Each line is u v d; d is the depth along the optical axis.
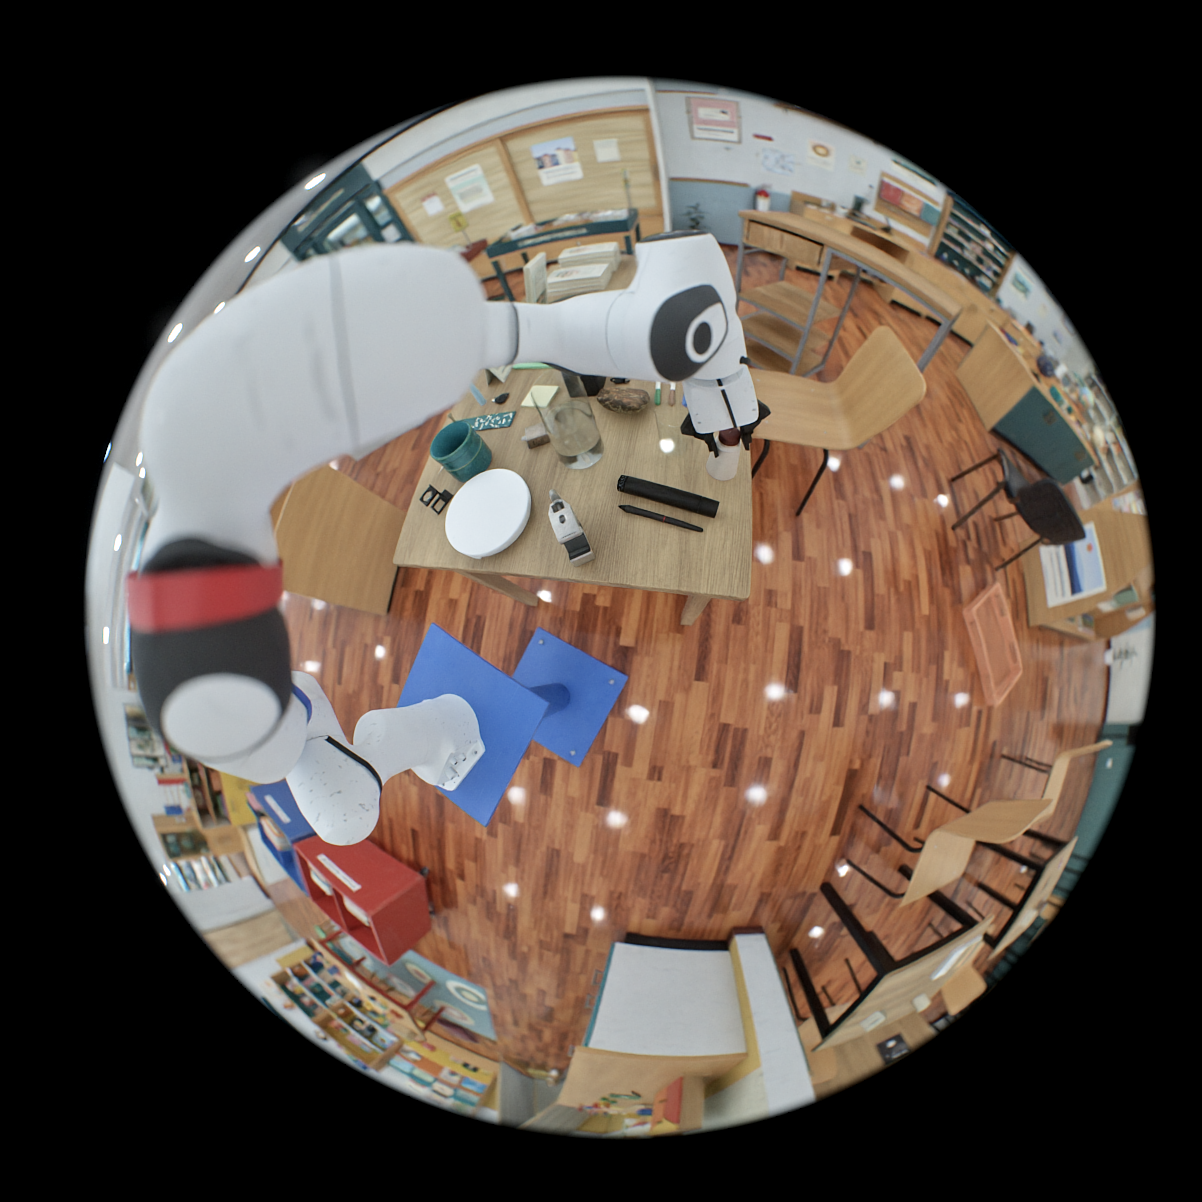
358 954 1.015
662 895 1.032
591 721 1.220
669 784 1.140
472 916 1.093
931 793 0.898
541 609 1.350
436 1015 0.712
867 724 1.052
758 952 0.734
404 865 1.092
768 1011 0.373
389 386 0.084
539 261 0.533
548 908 1.074
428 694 0.601
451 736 0.494
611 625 1.294
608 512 0.569
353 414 0.081
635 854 1.094
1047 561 0.702
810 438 0.856
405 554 0.628
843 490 1.253
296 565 0.864
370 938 0.676
